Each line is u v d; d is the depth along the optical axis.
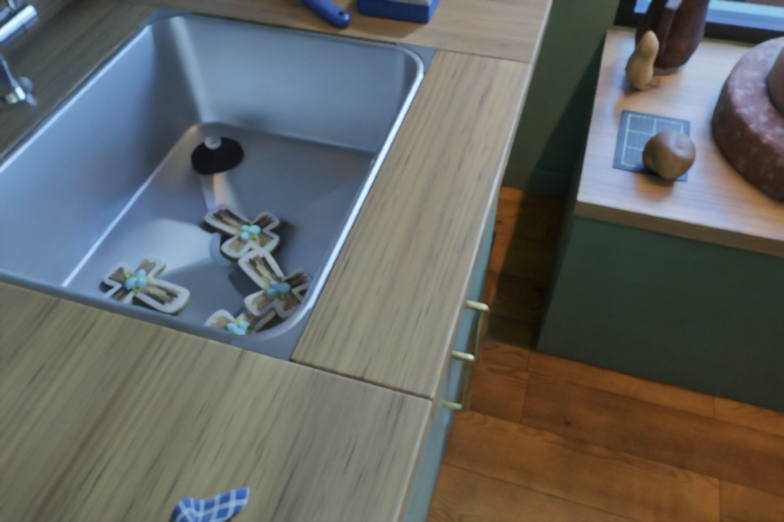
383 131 0.830
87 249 0.755
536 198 1.840
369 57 0.746
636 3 1.370
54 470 0.413
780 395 1.347
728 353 1.292
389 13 0.759
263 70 0.813
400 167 0.594
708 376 1.374
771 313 1.164
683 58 1.251
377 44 0.734
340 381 0.450
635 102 1.240
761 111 1.073
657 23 1.221
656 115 1.209
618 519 1.254
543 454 1.344
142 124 0.803
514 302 1.602
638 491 1.288
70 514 0.394
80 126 0.699
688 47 1.230
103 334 0.481
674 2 1.157
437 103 0.656
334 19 0.751
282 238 0.768
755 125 1.050
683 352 1.336
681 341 1.310
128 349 0.472
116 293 0.709
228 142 0.877
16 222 0.642
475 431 1.382
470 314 1.069
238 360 0.463
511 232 1.756
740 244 1.035
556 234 1.747
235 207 0.804
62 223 0.705
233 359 0.464
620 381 1.450
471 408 1.417
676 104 1.232
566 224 1.419
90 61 0.725
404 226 0.545
